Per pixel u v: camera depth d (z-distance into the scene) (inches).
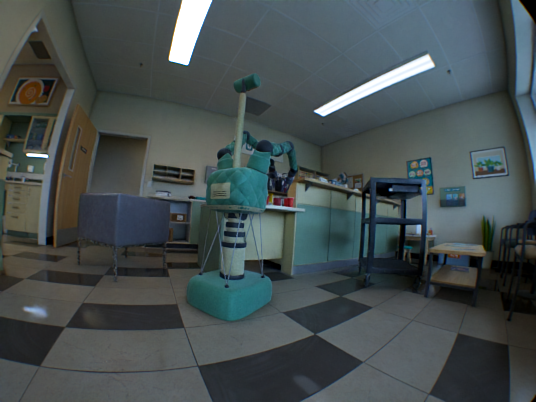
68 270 50.66
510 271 51.97
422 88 90.78
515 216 57.17
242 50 91.23
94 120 115.74
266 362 26.10
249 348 29.87
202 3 57.82
